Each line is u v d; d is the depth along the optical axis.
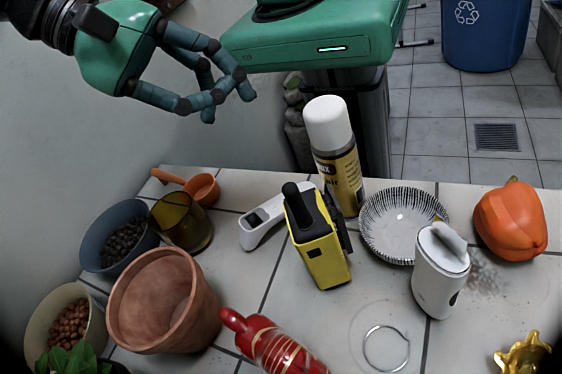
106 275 0.494
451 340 0.277
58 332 0.422
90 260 0.474
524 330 0.255
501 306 0.280
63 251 0.501
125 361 0.371
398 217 0.388
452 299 0.240
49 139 0.474
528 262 0.298
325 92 0.728
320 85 0.726
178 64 0.735
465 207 0.372
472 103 1.540
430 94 1.701
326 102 0.308
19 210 0.433
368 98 0.691
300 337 0.331
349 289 0.351
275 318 0.355
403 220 0.384
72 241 0.517
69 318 0.420
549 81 1.453
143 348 0.269
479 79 1.652
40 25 0.215
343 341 0.313
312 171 1.364
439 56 1.939
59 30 0.218
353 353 0.301
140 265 0.360
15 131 0.423
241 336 0.274
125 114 0.610
